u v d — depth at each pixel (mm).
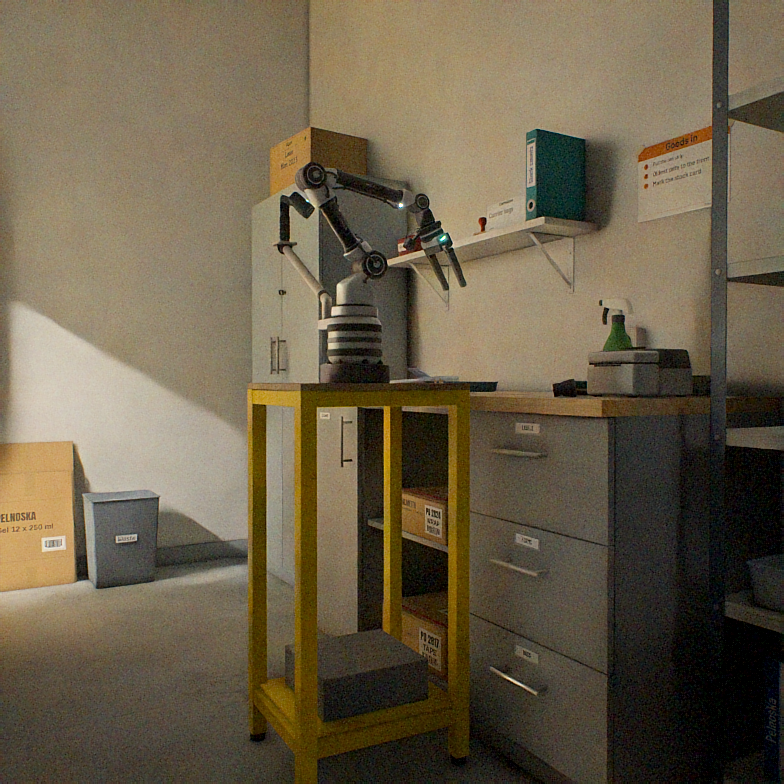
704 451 1676
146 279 3797
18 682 2357
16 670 2455
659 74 2130
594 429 1564
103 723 2076
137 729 2040
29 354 3537
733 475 1726
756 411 1765
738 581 1740
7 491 3445
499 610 1842
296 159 3423
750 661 1766
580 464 1600
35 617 3004
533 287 2600
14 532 3428
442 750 1925
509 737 1812
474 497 1927
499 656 1843
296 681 1672
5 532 3410
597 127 2337
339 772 1817
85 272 3654
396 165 3397
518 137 2663
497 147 2766
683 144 2059
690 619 1660
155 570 3746
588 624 1583
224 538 4014
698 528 1669
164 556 3847
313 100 4172
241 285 4042
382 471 2523
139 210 3775
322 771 1821
